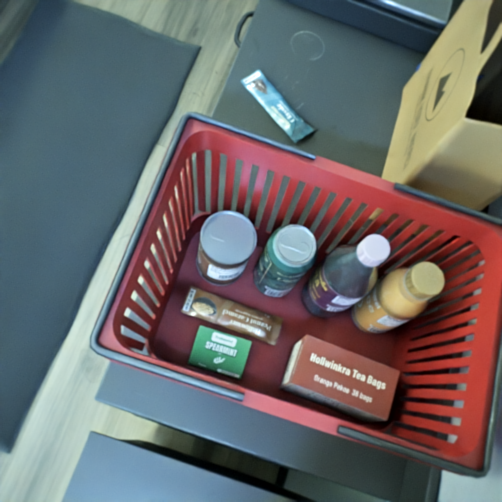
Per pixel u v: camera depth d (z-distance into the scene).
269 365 0.785
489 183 0.712
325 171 0.645
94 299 1.676
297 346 0.759
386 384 0.719
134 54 1.969
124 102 1.903
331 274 0.683
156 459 0.727
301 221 0.871
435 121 0.740
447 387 0.737
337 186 0.663
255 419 0.763
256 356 0.786
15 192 1.740
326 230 0.873
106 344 0.541
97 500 0.701
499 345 0.599
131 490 0.711
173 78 1.960
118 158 1.828
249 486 0.734
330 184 0.663
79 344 1.627
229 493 0.727
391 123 0.959
